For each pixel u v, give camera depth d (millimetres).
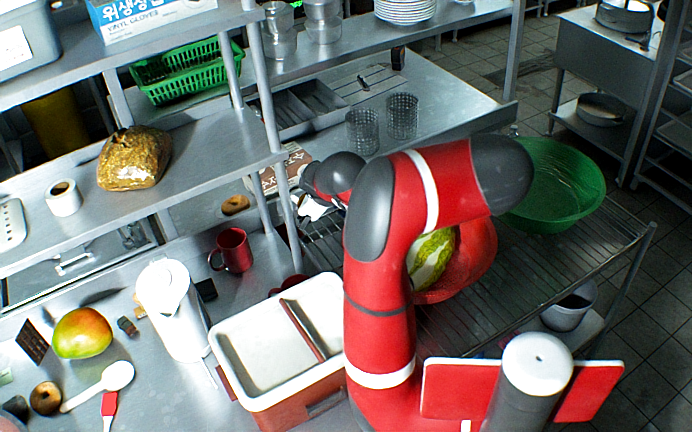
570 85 3658
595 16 2656
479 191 599
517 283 1453
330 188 998
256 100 1952
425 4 1445
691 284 2252
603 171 2911
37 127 2949
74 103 3045
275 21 1297
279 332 1046
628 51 2384
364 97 2017
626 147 2682
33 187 1049
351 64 2238
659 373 1938
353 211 609
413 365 753
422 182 579
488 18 1582
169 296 1055
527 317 1287
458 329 1355
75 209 972
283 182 1127
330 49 1417
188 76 1218
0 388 1140
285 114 1959
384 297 635
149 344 1233
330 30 1393
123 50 783
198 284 1350
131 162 974
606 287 2296
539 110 3423
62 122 2988
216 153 1084
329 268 1545
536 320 1852
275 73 1332
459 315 1388
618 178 2824
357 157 1001
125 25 806
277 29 1316
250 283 1363
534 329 1824
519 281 1369
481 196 602
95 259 1461
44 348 1214
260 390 950
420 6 1442
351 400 793
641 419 1801
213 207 1597
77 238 925
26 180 1042
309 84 2044
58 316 1303
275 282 1360
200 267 1415
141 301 1048
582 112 2992
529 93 3593
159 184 1020
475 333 1342
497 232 1606
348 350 724
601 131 2921
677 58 2187
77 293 1297
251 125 1154
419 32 1478
